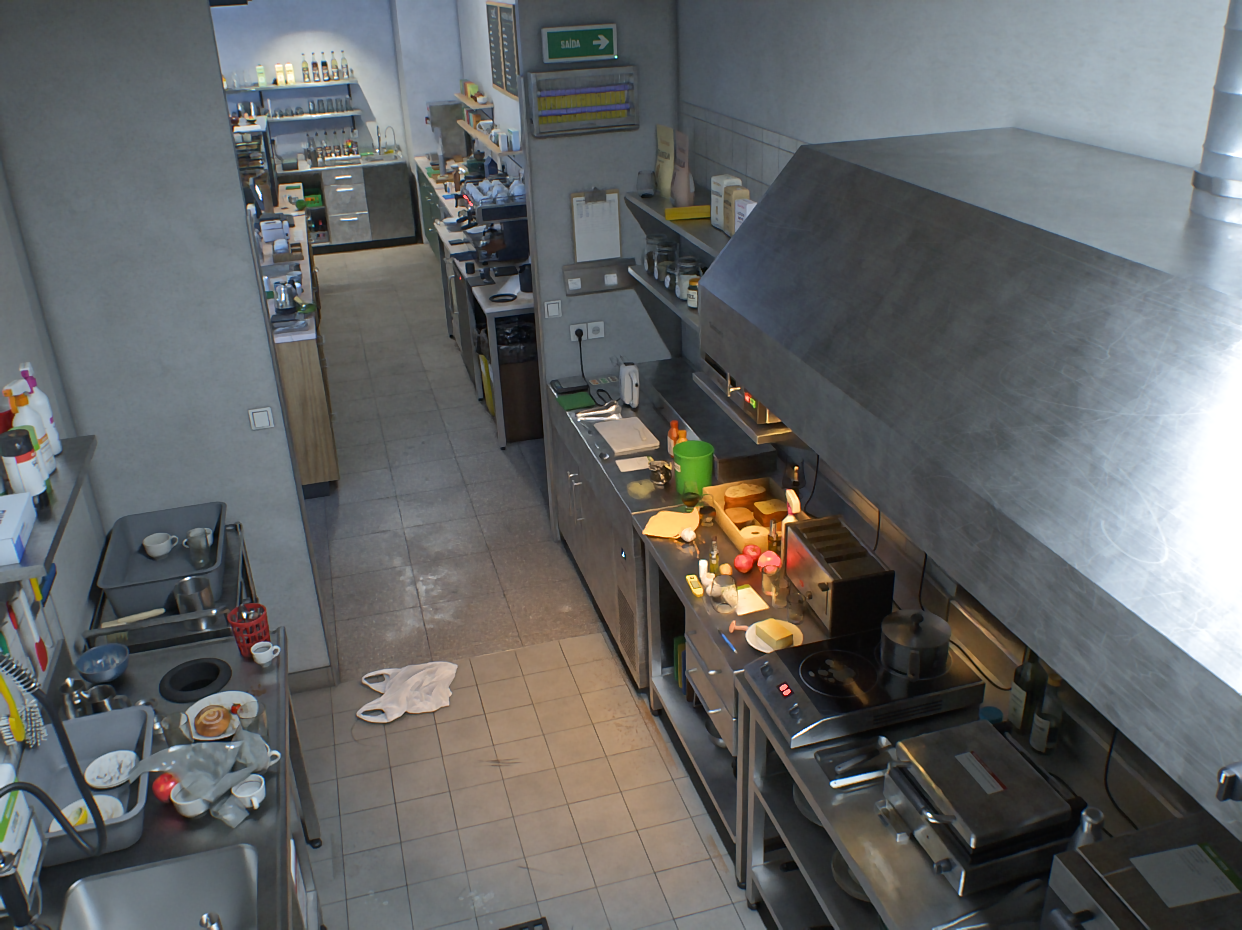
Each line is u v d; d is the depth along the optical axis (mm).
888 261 1923
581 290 4958
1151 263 1451
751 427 3282
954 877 2266
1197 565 1175
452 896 3470
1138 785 2427
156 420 3865
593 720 4243
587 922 3354
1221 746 1106
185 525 3954
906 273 1863
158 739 2893
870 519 3583
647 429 4549
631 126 4671
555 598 5059
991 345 1607
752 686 2926
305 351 5742
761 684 2890
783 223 2297
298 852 3187
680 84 4718
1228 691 1086
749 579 3464
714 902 3403
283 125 11226
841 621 3100
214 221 3641
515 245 6990
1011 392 1527
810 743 2721
